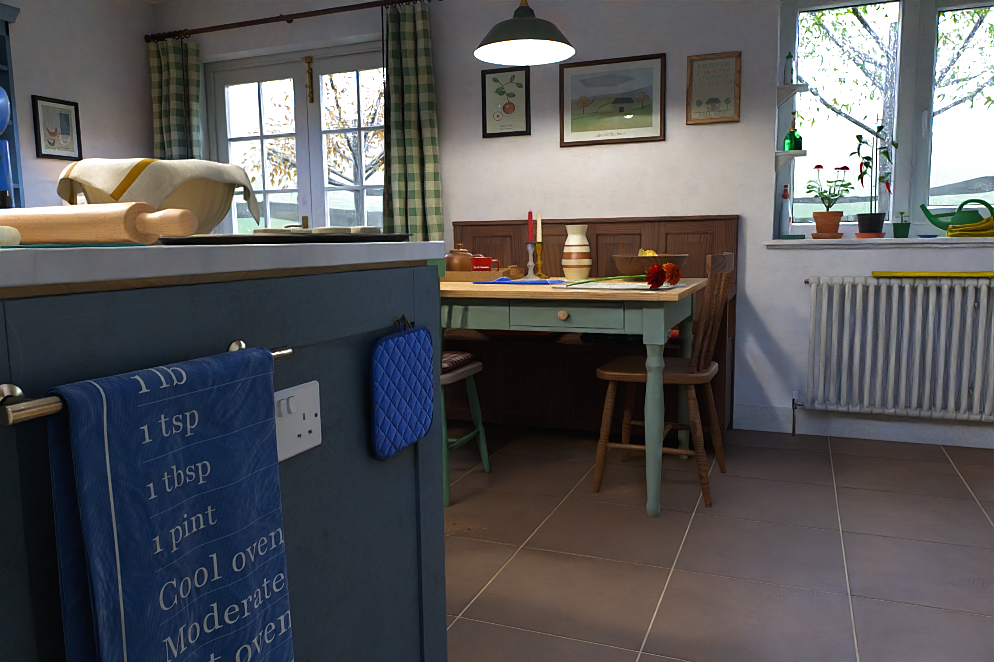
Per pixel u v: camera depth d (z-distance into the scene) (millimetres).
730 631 1745
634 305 2395
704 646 1683
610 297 2368
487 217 3940
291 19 4144
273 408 789
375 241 1164
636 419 3297
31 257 598
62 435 589
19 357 592
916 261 3220
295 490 938
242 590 740
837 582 1984
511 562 2135
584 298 2400
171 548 662
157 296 717
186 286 751
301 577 956
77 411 574
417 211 3934
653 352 2390
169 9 4557
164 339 727
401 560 1200
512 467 3025
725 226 3453
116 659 619
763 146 3394
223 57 4541
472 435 2839
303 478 953
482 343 3493
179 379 668
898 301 3165
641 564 2114
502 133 3834
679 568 2081
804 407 3376
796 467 2970
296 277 914
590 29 3621
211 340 785
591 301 2447
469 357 2851
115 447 609
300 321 924
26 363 597
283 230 1174
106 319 665
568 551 2205
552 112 3741
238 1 4362
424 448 1246
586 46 3638
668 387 3228
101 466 599
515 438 3469
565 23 3663
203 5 4459
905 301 3152
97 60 4258
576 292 2408
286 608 810
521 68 3753
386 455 1111
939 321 3169
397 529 1185
